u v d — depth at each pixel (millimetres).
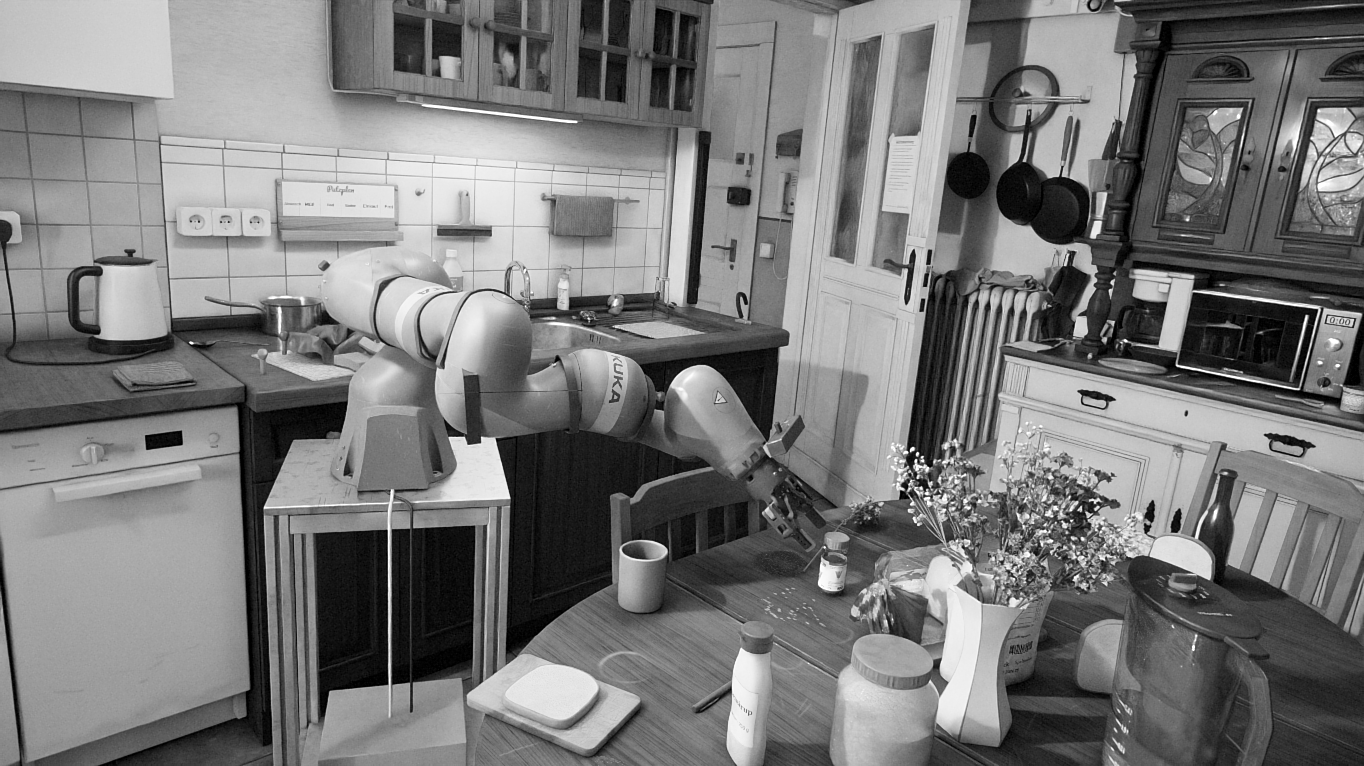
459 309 1321
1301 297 2821
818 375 4092
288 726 1623
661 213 3433
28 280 2114
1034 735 1165
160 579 1920
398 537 2222
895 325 3472
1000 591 1169
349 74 2402
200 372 1975
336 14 2423
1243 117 2737
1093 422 2920
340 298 1548
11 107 2021
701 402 1453
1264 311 2687
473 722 2038
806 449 4200
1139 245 2987
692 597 1465
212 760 2065
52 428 1718
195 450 1905
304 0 2397
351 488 1624
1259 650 909
